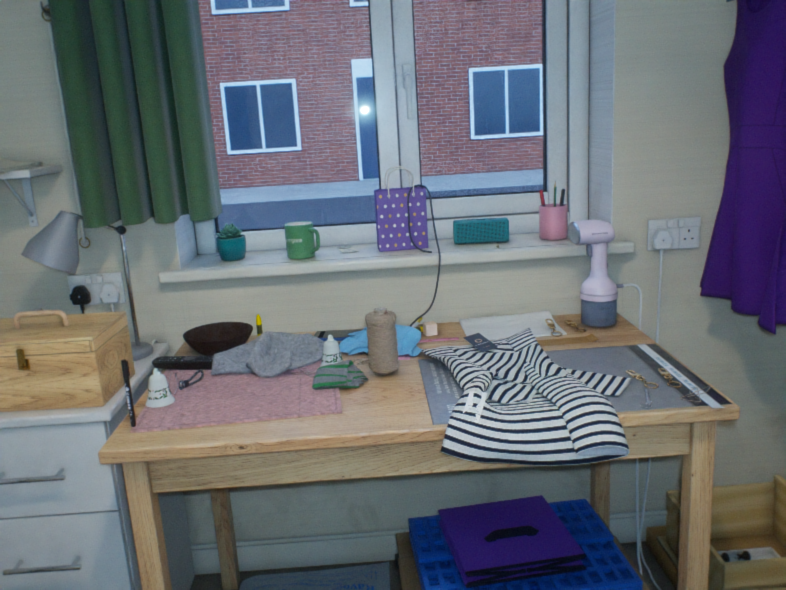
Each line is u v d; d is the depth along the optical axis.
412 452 1.426
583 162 2.210
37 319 1.737
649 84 1.956
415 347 1.824
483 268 2.059
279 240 2.231
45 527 1.640
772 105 1.652
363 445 1.373
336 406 1.488
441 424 1.383
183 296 2.045
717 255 1.883
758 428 2.209
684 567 1.512
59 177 1.955
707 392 1.456
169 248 2.011
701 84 1.961
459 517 1.847
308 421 1.434
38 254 1.761
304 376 1.672
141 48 1.721
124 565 1.670
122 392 1.682
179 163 1.934
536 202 2.245
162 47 1.856
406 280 2.058
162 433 1.419
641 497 2.250
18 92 1.900
